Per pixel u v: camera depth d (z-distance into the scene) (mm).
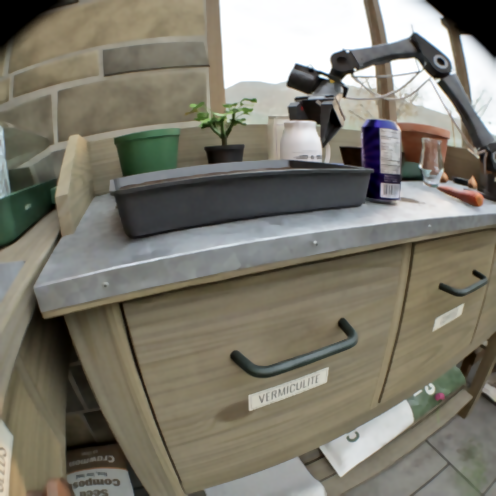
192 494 737
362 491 805
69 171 350
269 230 281
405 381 523
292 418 421
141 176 432
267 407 390
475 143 533
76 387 902
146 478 366
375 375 464
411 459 876
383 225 304
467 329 578
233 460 415
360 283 367
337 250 292
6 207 310
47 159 622
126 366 290
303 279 331
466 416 959
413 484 776
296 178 316
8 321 159
